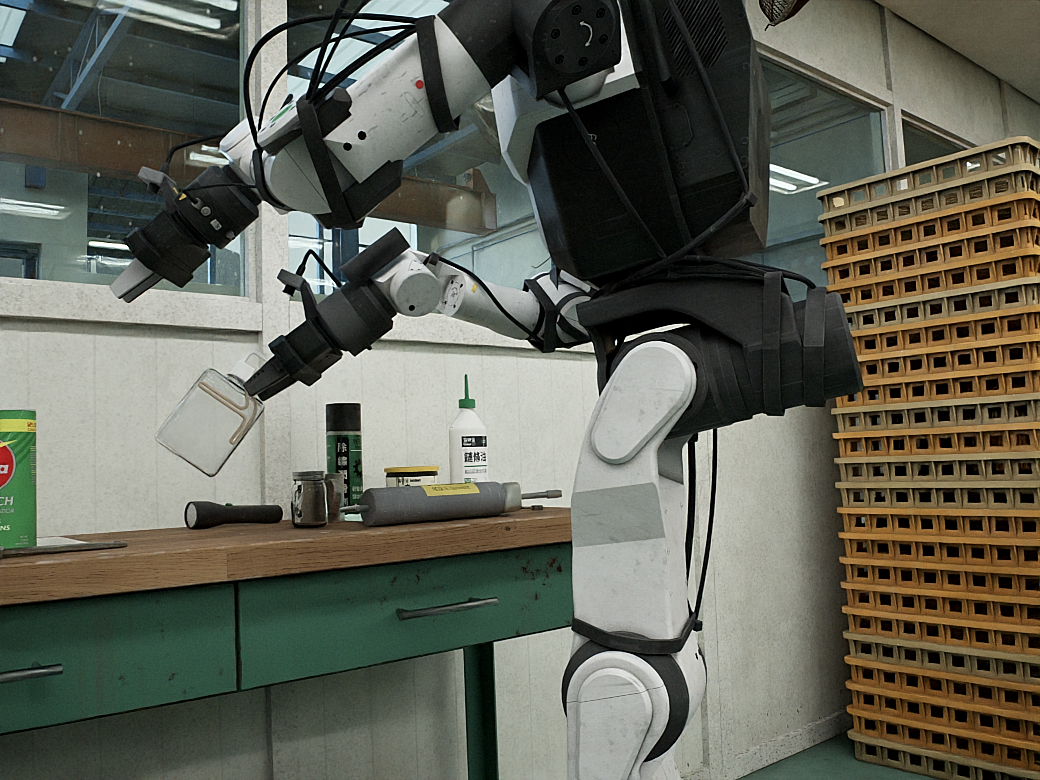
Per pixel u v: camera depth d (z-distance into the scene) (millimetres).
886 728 2364
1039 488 2067
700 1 925
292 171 893
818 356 899
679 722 924
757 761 2396
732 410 952
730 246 1009
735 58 908
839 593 2754
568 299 1269
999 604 2141
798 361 910
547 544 1441
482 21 826
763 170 1020
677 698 923
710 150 913
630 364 942
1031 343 2095
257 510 1450
